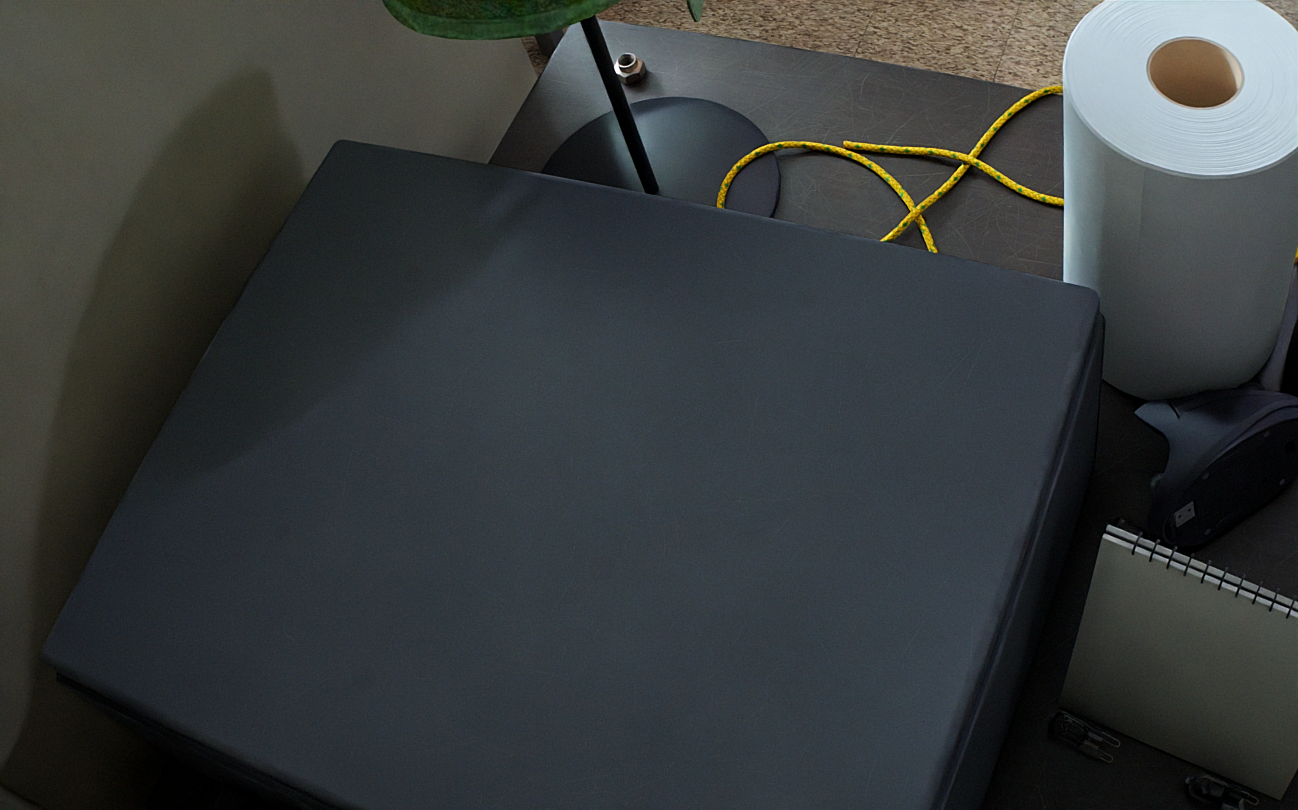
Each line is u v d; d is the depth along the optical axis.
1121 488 0.758
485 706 0.595
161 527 0.682
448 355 0.693
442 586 0.629
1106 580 0.626
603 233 0.709
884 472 0.608
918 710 0.551
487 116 1.032
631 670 0.589
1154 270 0.676
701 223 0.698
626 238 0.704
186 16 0.727
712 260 0.685
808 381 0.639
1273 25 0.640
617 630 0.599
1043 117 0.898
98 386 0.738
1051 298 0.631
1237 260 0.656
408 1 0.688
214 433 0.704
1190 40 0.647
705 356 0.658
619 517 0.626
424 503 0.653
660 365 0.661
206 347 0.815
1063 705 0.702
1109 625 0.644
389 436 0.677
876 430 0.619
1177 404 0.740
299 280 0.742
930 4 2.251
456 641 0.614
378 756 0.594
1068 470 0.646
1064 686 0.692
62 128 0.668
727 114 0.952
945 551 0.583
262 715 0.617
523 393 0.671
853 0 2.292
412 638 0.620
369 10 0.873
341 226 0.754
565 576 0.618
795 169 0.921
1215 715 0.638
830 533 0.599
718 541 0.610
